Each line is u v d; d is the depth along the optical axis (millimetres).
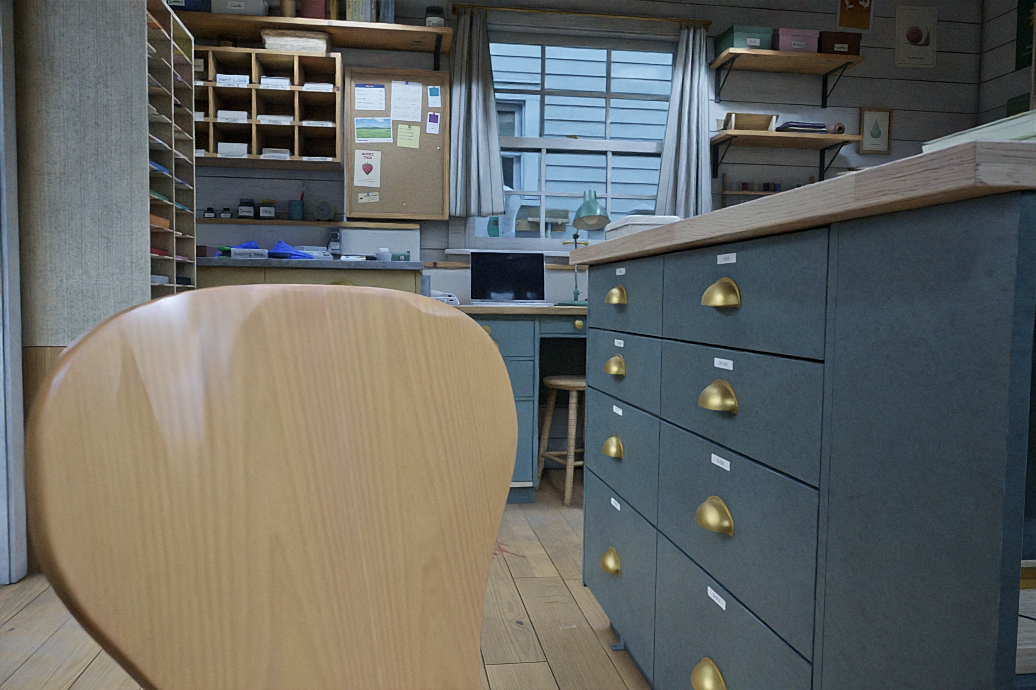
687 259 1217
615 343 1613
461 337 577
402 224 3368
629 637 1509
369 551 471
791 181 3696
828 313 820
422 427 528
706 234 1039
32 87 2115
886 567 722
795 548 886
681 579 1237
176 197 2664
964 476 623
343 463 464
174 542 360
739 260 1033
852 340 777
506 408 608
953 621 635
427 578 512
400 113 3342
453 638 525
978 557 608
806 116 3687
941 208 651
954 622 634
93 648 1721
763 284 965
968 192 588
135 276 2182
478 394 583
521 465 2961
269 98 3248
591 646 1764
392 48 3376
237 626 384
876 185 672
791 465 895
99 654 1694
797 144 3592
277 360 432
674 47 3638
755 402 986
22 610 1923
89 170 2149
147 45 2186
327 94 3172
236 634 383
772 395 941
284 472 424
